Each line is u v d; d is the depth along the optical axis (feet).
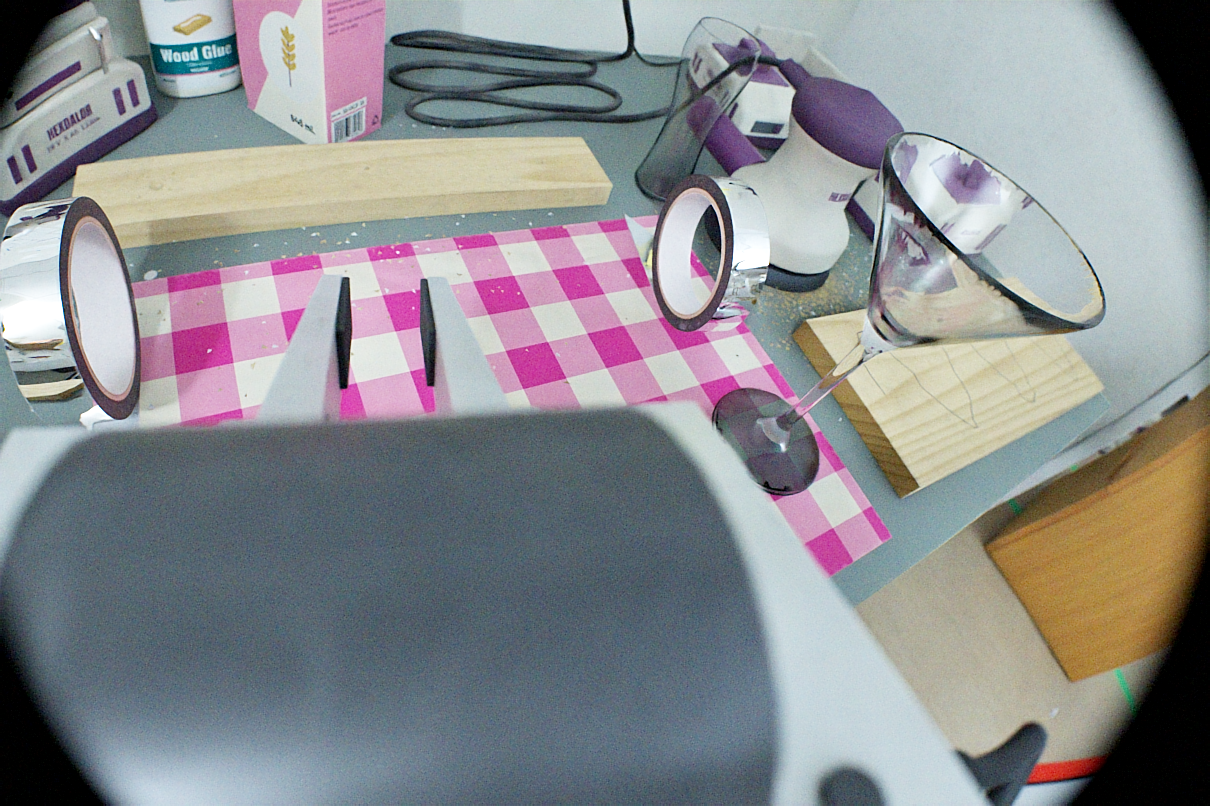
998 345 1.546
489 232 1.286
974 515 1.223
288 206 1.092
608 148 1.639
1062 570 3.887
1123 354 1.775
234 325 0.972
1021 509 4.855
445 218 1.281
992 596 4.194
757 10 2.161
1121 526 3.457
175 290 0.975
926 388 1.329
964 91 2.055
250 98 1.288
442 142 1.338
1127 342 1.755
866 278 1.640
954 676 3.698
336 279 0.502
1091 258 1.807
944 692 3.607
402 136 1.409
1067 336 1.939
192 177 1.062
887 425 1.214
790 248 1.391
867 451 1.238
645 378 1.171
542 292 1.228
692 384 1.198
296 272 1.075
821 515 1.098
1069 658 3.905
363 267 1.128
